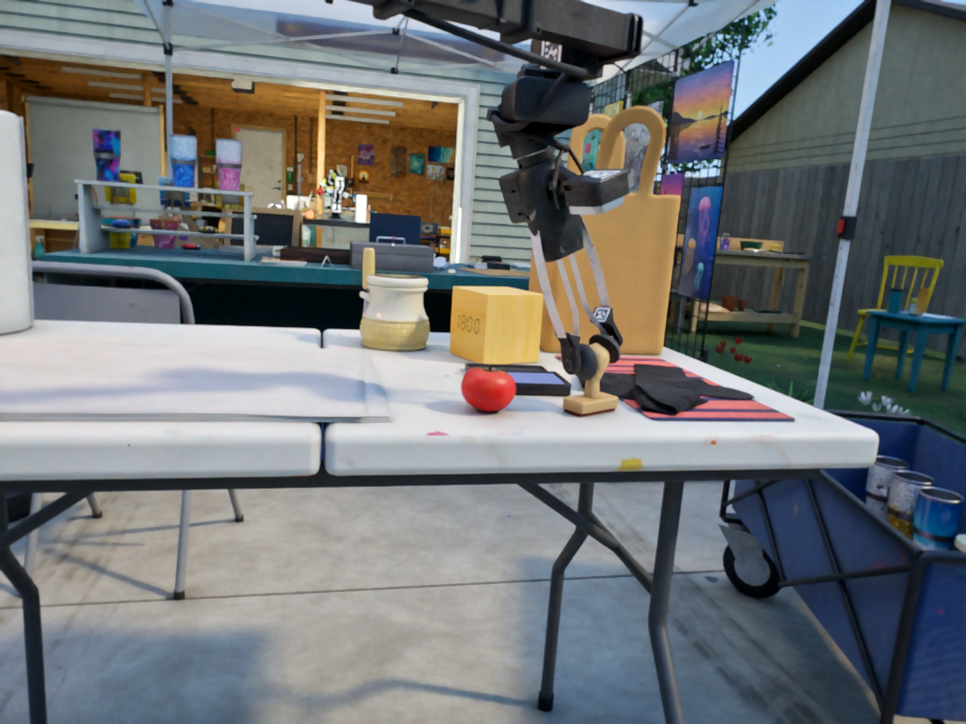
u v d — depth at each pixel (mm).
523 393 850
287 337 1126
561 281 1125
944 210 6524
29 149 8062
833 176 7948
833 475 1891
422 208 15030
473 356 1031
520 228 7466
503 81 7116
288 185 14331
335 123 14308
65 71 10316
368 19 4579
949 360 4934
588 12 609
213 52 6500
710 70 3271
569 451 715
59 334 1025
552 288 1126
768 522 1624
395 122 14365
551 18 591
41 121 8021
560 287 1126
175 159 2433
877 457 1831
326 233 9103
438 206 15096
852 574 1204
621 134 1226
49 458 608
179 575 1721
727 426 777
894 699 1073
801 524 1468
